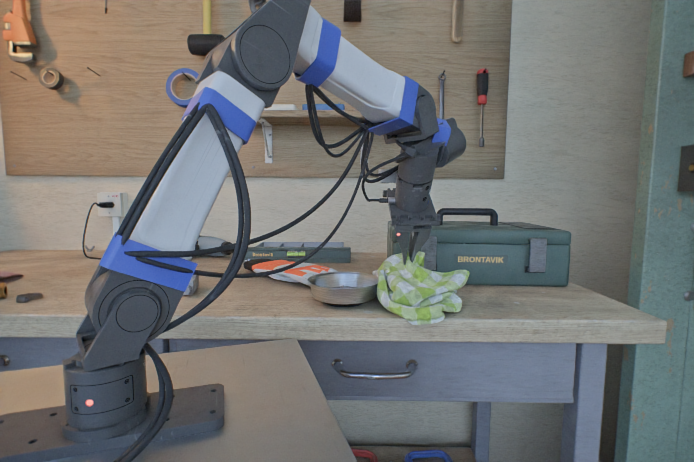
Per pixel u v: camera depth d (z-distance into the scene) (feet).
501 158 3.862
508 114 3.870
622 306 2.142
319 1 3.733
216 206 3.996
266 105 1.275
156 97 3.841
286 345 1.752
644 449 2.415
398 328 1.918
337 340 1.931
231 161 1.081
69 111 3.865
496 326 1.911
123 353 1.025
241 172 1.069
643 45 3.789
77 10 3.767
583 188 3.934
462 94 3.805
